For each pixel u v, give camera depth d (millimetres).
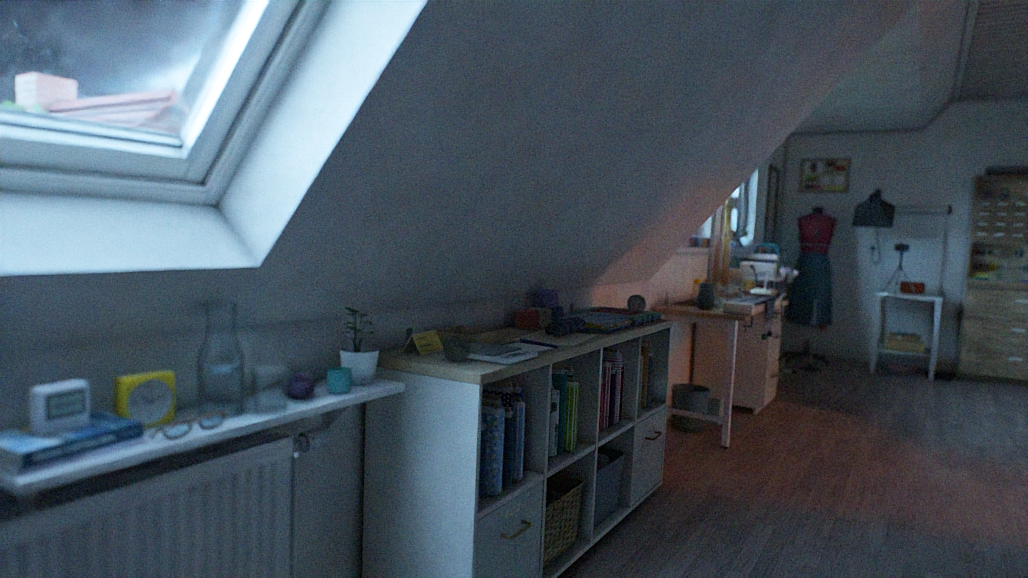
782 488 3150
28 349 1177
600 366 2331
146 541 1290
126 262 1191
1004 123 6002
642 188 2591
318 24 1286
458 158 1601
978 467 3574
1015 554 2562
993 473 3488
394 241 1699
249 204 1417
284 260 1461
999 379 5870
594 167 2151
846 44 2881
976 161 6122
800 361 6566
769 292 4145
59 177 1186
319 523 1803
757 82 2528
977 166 6120
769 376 4500
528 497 1964
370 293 1823
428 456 1785
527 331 2439
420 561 1819
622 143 2150
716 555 2453
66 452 1080
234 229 1446
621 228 2794
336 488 1847
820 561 2440
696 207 3300
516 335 2334
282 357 1653
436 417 1764
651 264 3578
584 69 1665
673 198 2945
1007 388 5679
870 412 4663
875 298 6599
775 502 2977
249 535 1496
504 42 1385
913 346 5983
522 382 2058
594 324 2476
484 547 1778
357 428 1898
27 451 1028
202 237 1367
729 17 1965
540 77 1567
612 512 2641
